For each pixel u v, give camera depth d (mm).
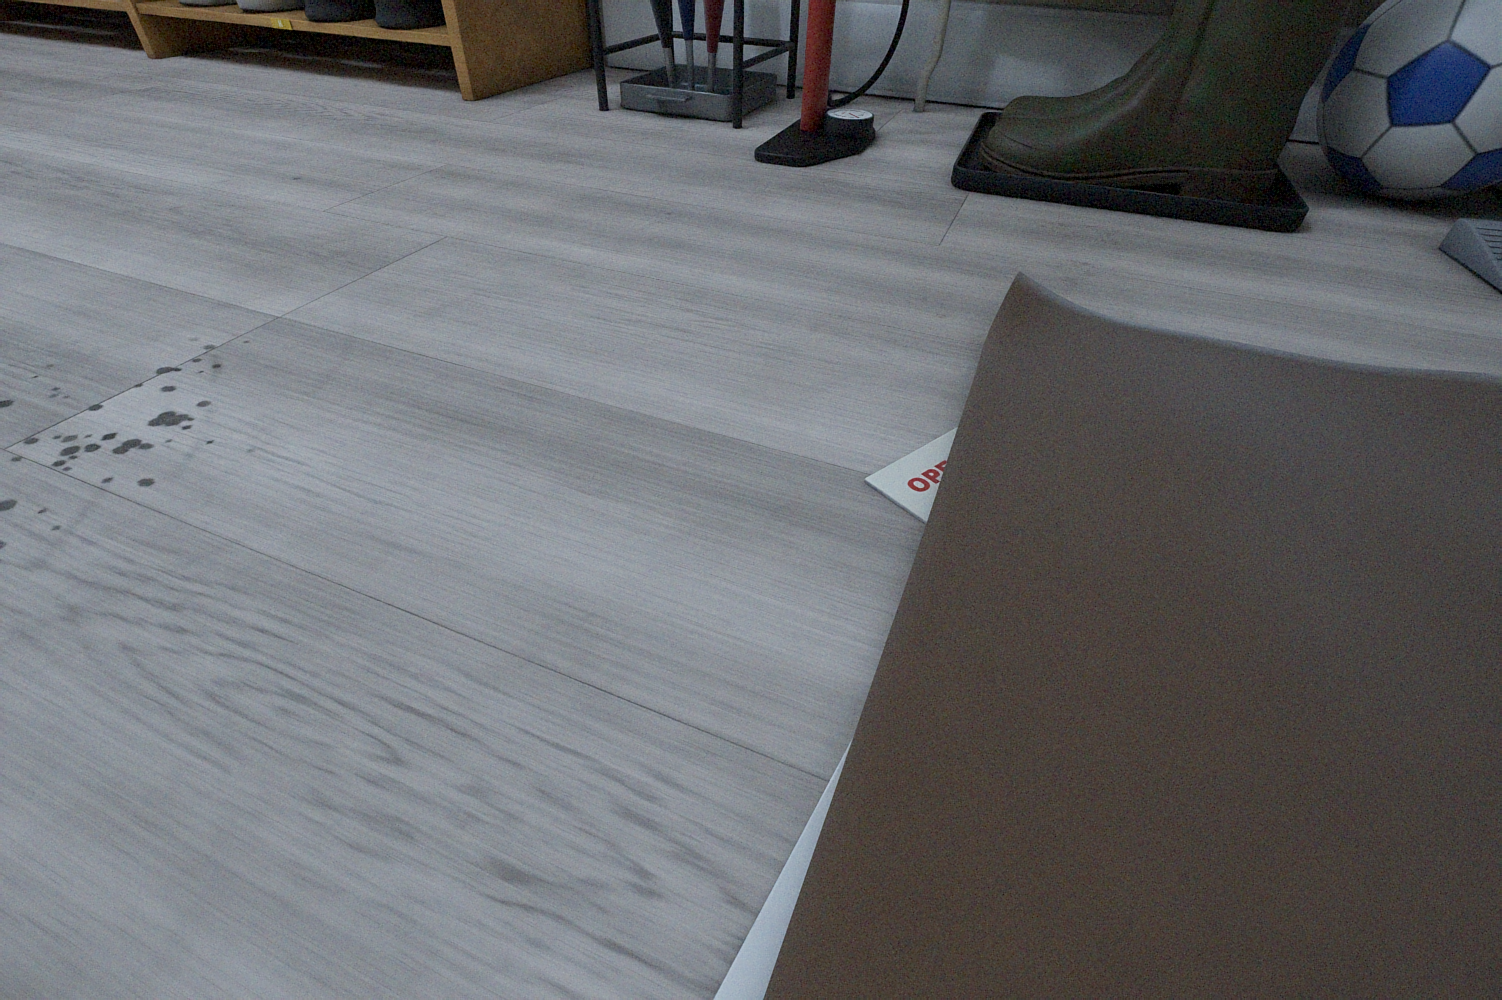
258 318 502
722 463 384
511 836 230
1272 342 506
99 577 312
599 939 208
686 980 201
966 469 367
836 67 1107
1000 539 327
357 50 1332
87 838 227
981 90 1049
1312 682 269
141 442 388
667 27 962
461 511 350
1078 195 719
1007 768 240
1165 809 232
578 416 416
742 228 658
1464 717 263
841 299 545
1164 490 347
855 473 380
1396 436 402
